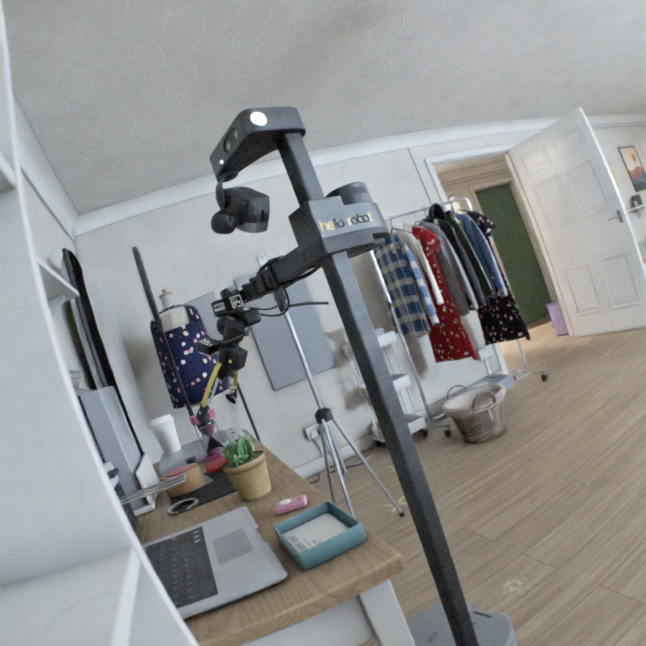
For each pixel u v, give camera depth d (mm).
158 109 2023
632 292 3360
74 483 322
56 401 325
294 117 772
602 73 3229
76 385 1148
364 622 486
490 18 2044
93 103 1716
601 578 1051
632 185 4843
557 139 3544
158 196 3077
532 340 4889
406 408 3336
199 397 2278
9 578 289
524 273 6065
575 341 4014
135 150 2334
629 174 4835
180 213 3155
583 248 3732
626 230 3229
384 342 3070
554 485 1756
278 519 713
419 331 3094
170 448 1470
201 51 1694
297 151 780
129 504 897
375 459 3088
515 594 1187
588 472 1713
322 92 2494
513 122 4163
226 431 1597
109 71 1550
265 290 1059
